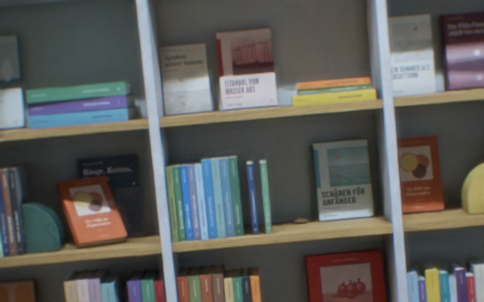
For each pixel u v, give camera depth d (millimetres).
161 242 3291
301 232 3299
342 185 3498
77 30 3499
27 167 3546
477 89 3407
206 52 3514
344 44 3519
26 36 3499
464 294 3354
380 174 3513
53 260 3296
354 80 3283
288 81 3529
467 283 3350
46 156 3543
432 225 3303
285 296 3608
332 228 3321
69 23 3496
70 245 3452
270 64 3481
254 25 3507
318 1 3502
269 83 3479
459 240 3597
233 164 3297
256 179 3563
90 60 3511
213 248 3300
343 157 3500
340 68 3527
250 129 3544
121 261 3586
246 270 3474
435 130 3555
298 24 3509
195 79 3476
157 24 3502
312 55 3521
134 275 3460
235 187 3305
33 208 3327
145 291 3334
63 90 3257
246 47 3482
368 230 3302
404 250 3598
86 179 3463
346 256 3527
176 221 3313
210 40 3510
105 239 3363
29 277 3587
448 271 3469
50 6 3489
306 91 3291
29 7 3489
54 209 3563
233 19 3504
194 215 3311
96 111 3271
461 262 3605
